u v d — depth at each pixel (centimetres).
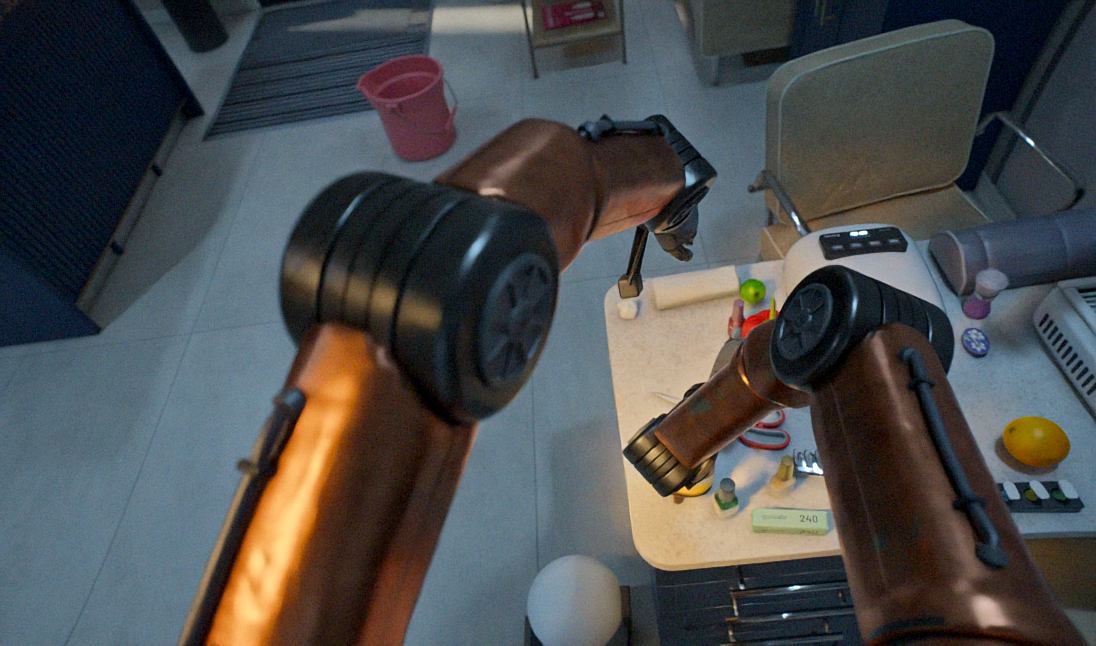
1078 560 110.3
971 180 223.5
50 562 192.3
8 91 232.6
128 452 212.0
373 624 27.1
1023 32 185.7
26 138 234.9
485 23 350.7
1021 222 109.2
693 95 285.3
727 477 97.2
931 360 43.7
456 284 24.5
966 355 103.9
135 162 284.0
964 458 37.6
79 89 260.5
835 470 42.0
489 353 27.0
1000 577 32.2
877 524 37.2
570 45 324.9
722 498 90.3
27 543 197.3
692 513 94.7
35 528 200.0
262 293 248.3
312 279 26.9
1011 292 109.8
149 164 292.4
